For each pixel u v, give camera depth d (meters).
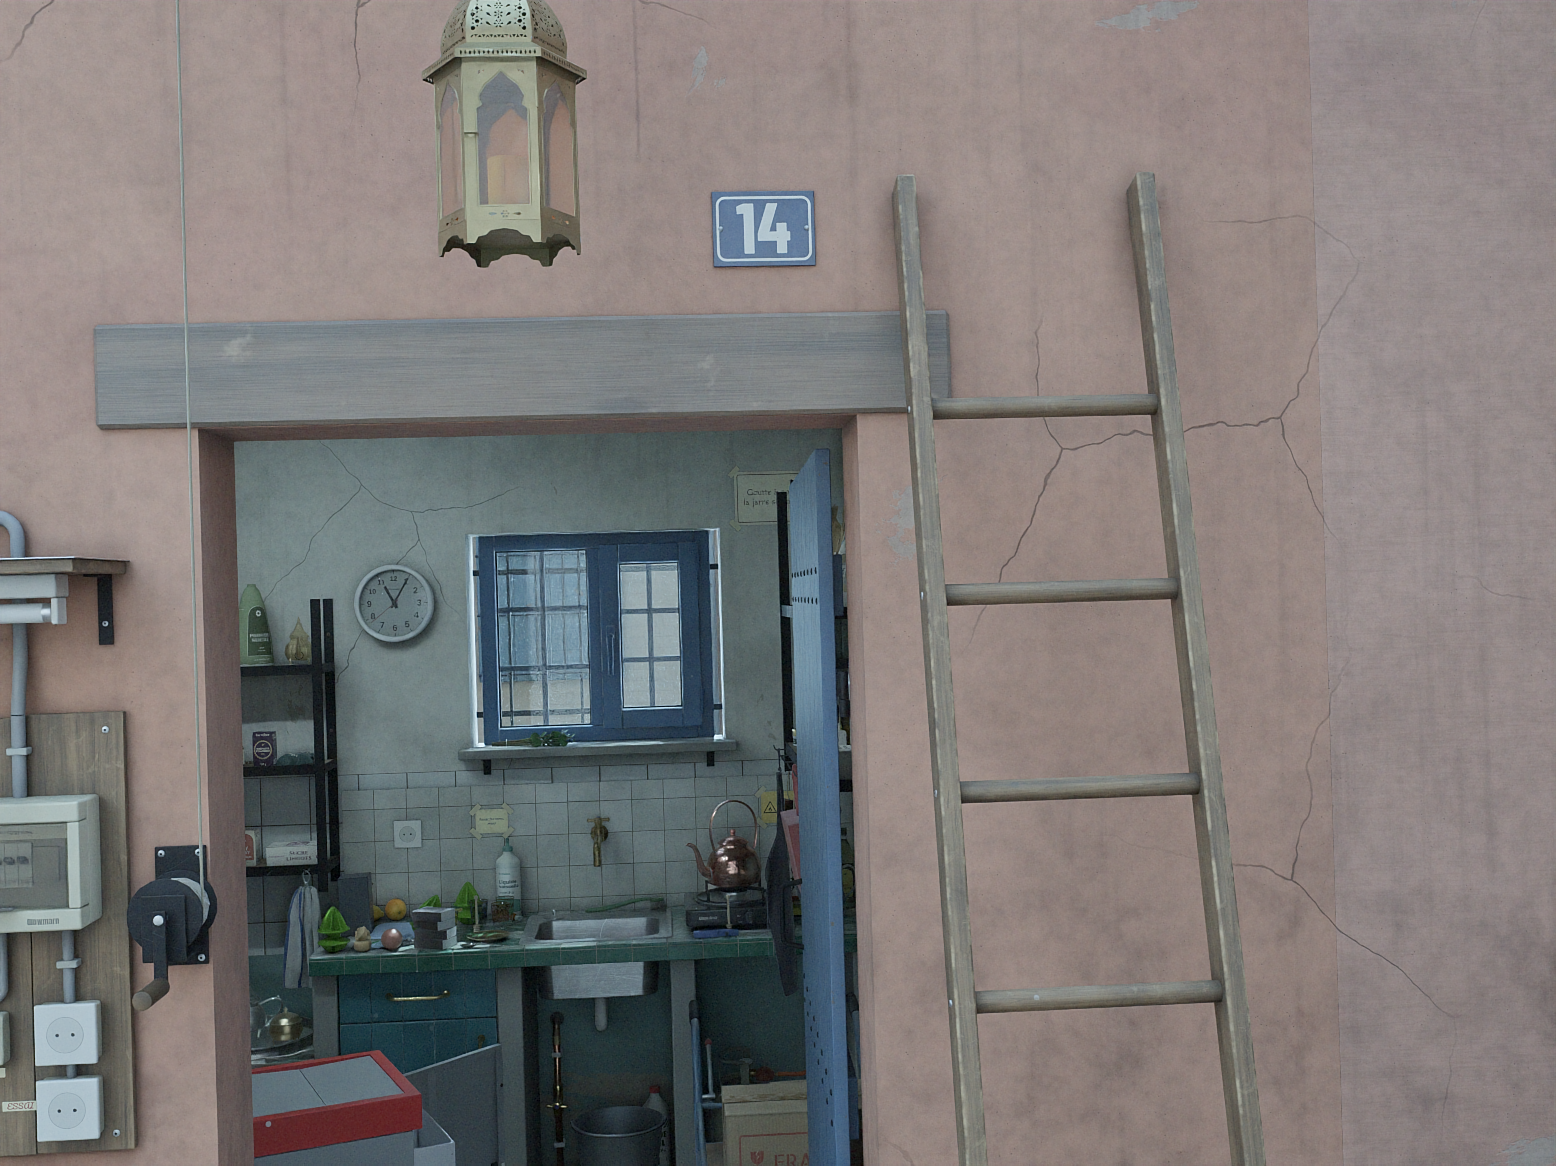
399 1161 3.483
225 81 2.353
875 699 2.414
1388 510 2.471
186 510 2.345
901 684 2.417
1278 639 2.457
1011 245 2.432
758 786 5.192
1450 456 2.478
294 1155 3.387
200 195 2.349
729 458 5.204
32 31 2.334
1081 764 2.435
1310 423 2.463
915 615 2.419
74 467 2.335
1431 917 2.471
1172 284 2.449
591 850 5.153
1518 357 2.486
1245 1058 2.082
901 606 2.417
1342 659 2.464
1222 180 2.456
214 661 2.399
